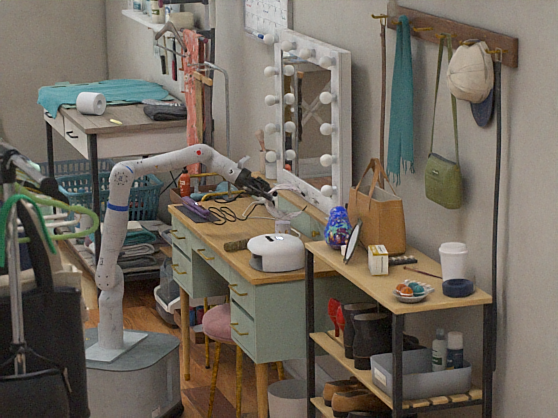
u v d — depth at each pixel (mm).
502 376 4951
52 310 3550
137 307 7883
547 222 4572
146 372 6172
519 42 4635
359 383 5578
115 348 6344
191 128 7496
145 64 9017
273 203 6488
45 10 9785
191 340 7373
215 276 6517
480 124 4888
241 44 7235
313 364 5646
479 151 4959
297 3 6455
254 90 7113
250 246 5769
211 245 6121
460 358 4991
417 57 5350
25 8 9750
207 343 6971
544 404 4696
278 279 5674
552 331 4605
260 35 6803
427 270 5185
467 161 5049
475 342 5118
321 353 5794
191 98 7463
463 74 4786
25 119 9904
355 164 5997
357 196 5451
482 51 4783
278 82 6456
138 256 7954
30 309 3532
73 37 9868
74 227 8561
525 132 4651
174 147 7813
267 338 5725
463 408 5256
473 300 4871
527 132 4639
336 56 5794
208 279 6511
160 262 8027
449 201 5022
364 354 5215
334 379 6448
